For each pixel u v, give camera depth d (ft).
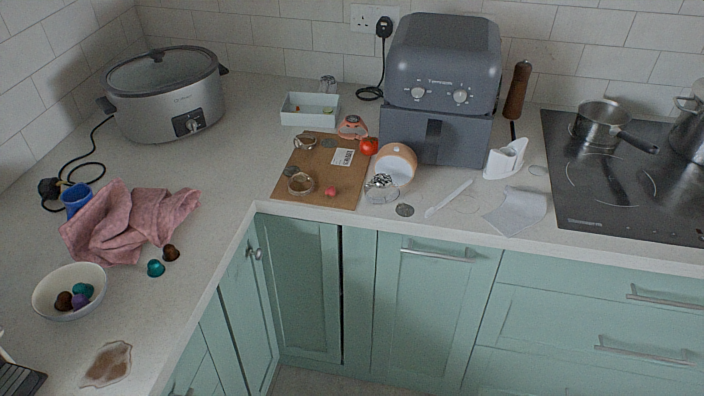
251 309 4.387
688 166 4.099
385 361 5.109
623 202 3.755
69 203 3.276
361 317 4.666
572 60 4.558
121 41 5.004
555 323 4.165
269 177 4.005
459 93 3.540
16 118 3.883
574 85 4.712
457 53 3.493
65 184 3.906
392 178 3.853
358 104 4.879
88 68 4.594
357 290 4.398
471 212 3.695
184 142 4.377
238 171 4.064
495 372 4.859
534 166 4.116
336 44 4.950
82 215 3.281
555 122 4.605
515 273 3.825
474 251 3.760
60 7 4.162
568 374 4.621
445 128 3.785
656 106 4.679
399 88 3.671
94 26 4.593
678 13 4.109
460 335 4.524
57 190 3.803
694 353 4.048
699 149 4.037
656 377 4.331
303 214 3.790
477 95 3.573
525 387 4.927
